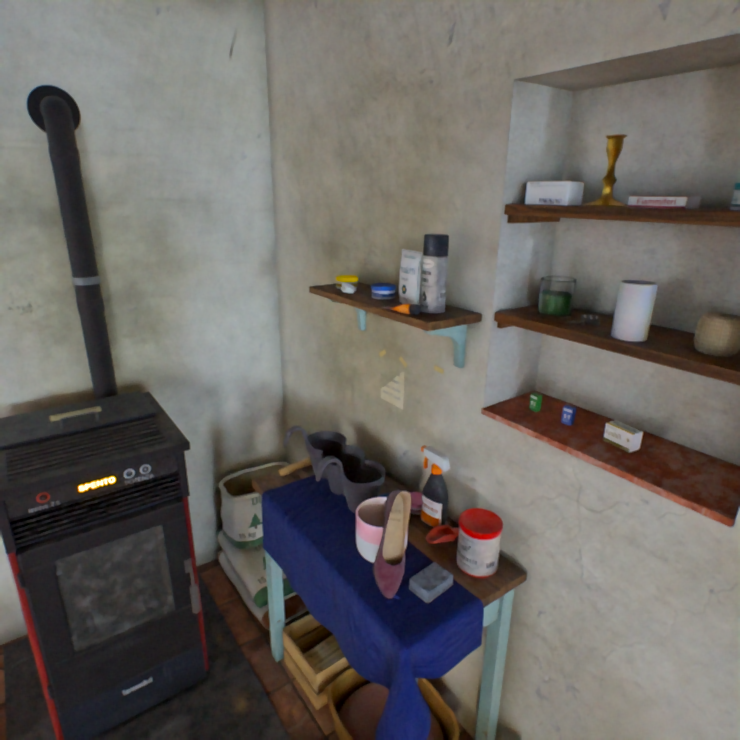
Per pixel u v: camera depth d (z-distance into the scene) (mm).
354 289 1563
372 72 1484
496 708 1481
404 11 1335
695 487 1000
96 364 1830
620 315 1037
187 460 2252
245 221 2111
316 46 1690
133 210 1857
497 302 1281
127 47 1713
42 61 1594
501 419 1306
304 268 2037
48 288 1769
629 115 1136
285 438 1648
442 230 1370
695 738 1045
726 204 1018
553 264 1362
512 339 1359
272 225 2185
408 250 1381
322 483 1704
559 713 1343
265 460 2495
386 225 1558
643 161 1130
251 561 2144
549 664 1338
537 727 1422
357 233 1691
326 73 1671
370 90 1507
